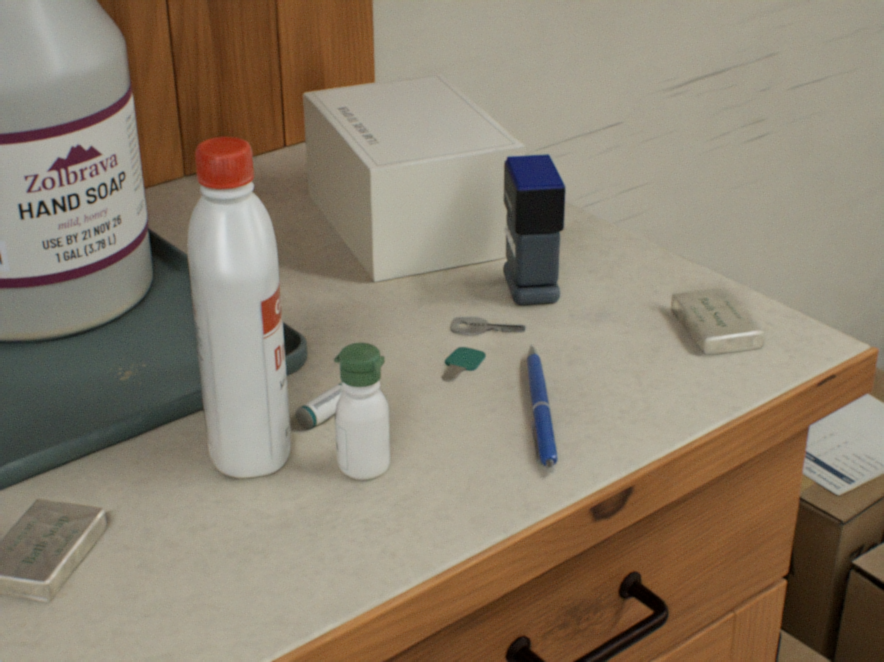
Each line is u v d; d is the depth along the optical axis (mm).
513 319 969
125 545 758
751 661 1061
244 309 751
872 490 1781
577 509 785
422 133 1027
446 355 928
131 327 955
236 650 688
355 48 1239
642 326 959
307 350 935
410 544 758
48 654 686
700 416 863
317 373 909
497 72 1377
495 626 833
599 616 902
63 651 688
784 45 1649
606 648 851
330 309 983
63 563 726
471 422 859
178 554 752
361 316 974
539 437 830
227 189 742
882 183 1905
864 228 1921
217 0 1133
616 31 1460
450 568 740
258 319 758
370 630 711
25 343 937
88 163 893
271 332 768
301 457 828
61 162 880
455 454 830
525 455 829
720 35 1568
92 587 729
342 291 1005
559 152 1478
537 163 967
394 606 716
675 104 1566
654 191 1603
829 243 1880
